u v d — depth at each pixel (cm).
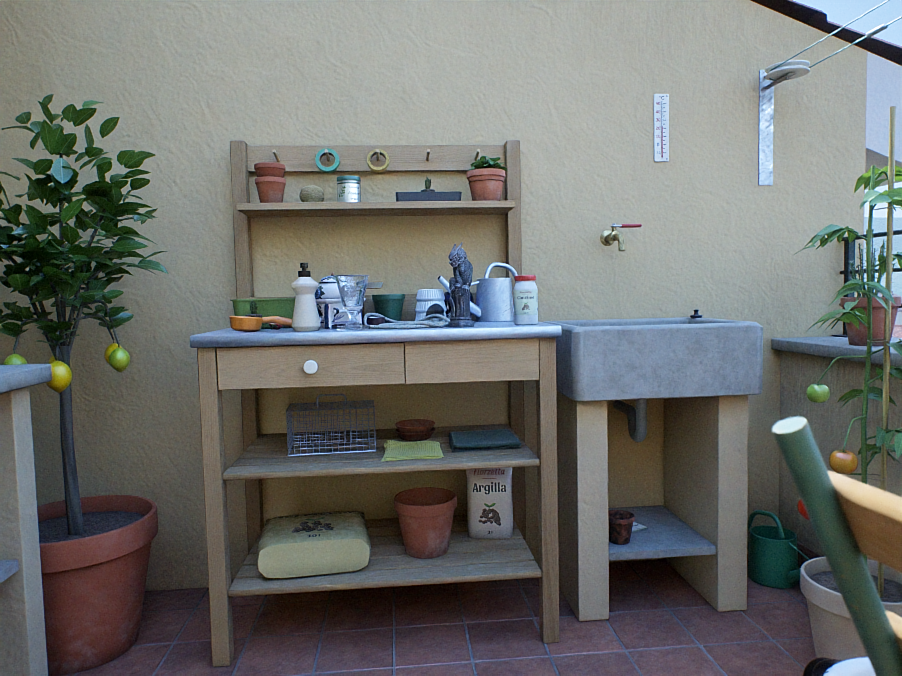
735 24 218.7
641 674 160.6
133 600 175.1
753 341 179.9
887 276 146.0
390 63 209.2
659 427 225.3
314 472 167.0
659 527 205.6
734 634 177.8
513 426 215.1
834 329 228.9
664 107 217.6
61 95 200.8
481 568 176.8
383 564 180.9
